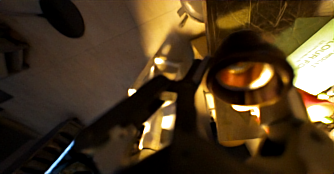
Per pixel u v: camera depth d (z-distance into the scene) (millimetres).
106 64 1152
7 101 1731
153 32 914
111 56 1087
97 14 857
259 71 67
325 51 174
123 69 1178
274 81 59
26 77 1358
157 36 933
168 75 1187
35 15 693
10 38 1039
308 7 173
